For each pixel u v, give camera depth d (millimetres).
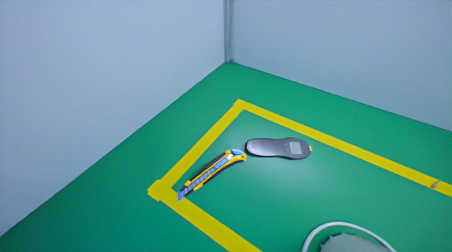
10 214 281
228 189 334
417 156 367
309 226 294
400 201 315
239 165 363
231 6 385
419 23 255
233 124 429
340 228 291
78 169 344
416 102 379
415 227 290
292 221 299
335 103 465
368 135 402
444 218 297
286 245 279
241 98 483
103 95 279
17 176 249
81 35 201
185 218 305
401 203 313
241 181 343
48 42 181
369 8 268
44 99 213
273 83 519
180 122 436
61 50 194
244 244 280
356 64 367
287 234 288
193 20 336
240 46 498
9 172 236
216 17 390
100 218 308
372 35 301
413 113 410
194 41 381
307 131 411
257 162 366
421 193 322
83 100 256
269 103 469
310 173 350
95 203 323
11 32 155
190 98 487
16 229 300
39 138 239
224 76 543
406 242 278
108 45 234
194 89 509
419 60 300
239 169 358
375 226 292
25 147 231
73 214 312
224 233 290
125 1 215
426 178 339
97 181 348
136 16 239
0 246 285
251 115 445
